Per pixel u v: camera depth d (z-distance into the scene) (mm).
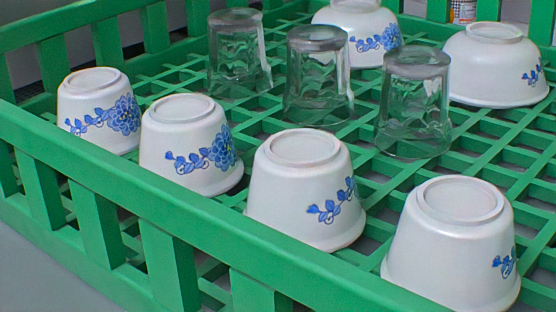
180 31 997
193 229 271
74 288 375
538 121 526
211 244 267
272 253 242
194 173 424
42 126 341
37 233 398
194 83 613
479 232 305
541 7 616
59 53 561
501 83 532
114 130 483
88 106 471
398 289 217
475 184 338
